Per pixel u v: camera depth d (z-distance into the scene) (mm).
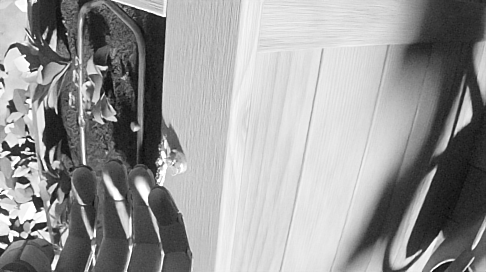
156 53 530
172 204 209
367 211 651
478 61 744
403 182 703
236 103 325
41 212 1186
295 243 546
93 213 228
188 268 204
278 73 399
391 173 654
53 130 987
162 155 382
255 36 310
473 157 942
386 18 458
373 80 511
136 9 562
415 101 612
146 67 553
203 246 403
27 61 793
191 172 392
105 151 739
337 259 654
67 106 894
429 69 605
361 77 491
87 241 223
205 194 380
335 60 447
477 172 939
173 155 399
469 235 751
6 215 1103
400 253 863
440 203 914
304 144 470
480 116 879
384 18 455
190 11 344
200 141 369
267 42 358
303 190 506
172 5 364
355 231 653
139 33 540
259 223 476
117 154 714
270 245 509
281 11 354
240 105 328
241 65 313
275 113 419
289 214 508
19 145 1099
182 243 212
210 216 381
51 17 874
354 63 471
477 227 765
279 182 468
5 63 978
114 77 654
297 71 415
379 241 744
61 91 940
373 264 777
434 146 739
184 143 392
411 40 513
